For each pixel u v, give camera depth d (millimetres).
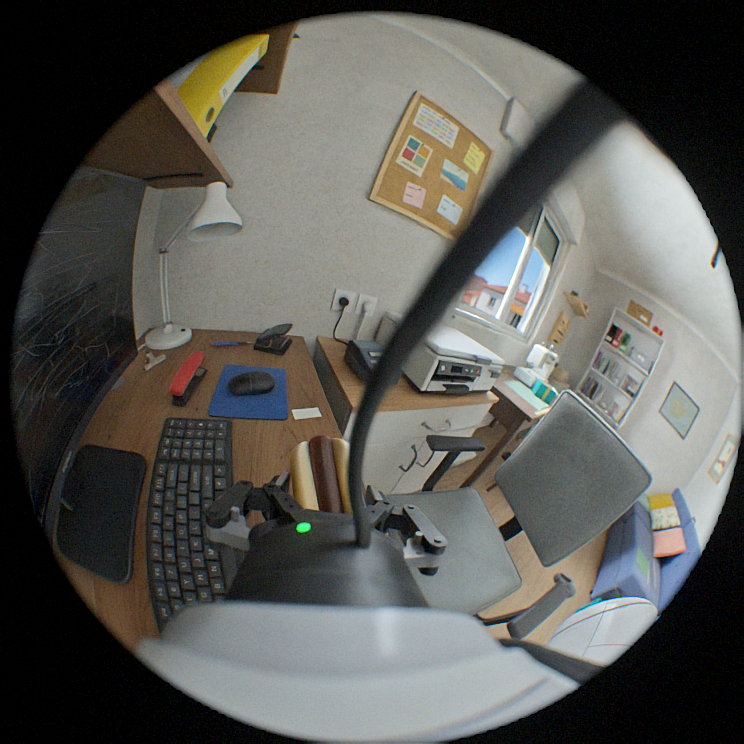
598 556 770
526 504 537
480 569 446
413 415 677
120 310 168
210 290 562
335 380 636
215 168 221
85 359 99
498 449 987
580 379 2109
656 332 993
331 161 476
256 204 476
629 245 817
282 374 537
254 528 83
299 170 460
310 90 245
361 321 895
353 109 352
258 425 374
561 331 1917
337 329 869
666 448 856
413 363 711
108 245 91
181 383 317
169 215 341
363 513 65
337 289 764
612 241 1005
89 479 95
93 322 107
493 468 1585
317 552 51
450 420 810
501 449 971
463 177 638
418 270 861
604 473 336
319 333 845
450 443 631
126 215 99
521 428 944
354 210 619
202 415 333
